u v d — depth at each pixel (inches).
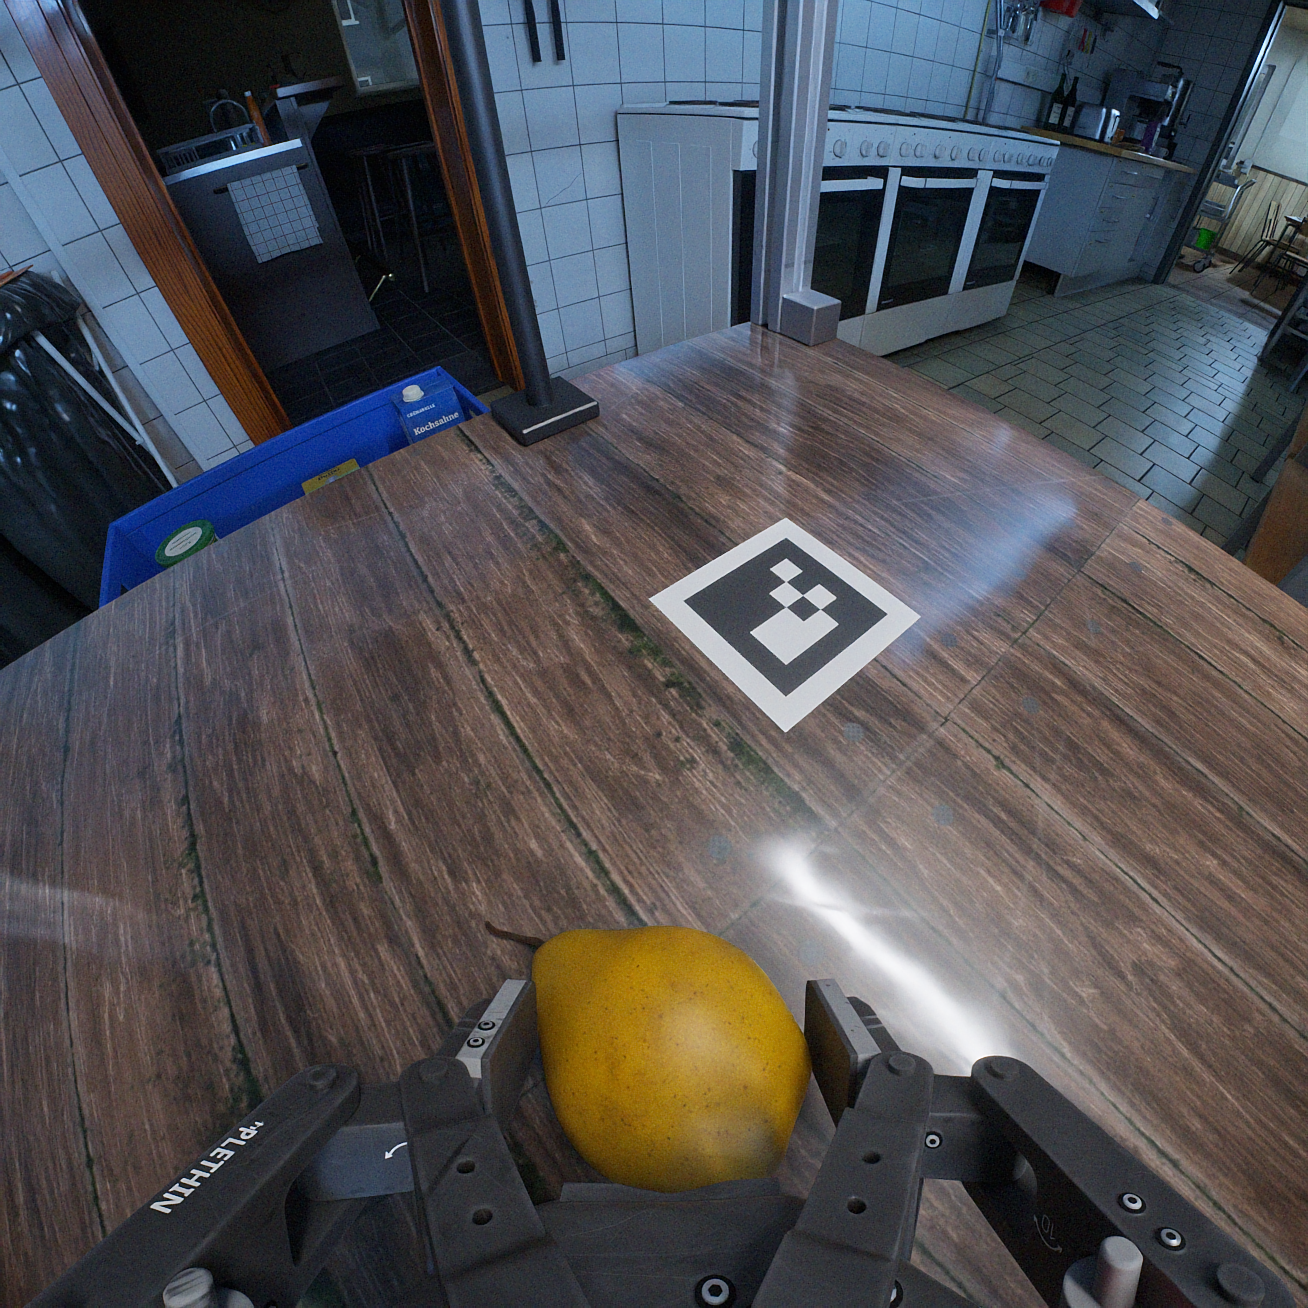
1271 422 78.51
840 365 16.39
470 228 53.71
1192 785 7.65
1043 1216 2.19
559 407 13.53
